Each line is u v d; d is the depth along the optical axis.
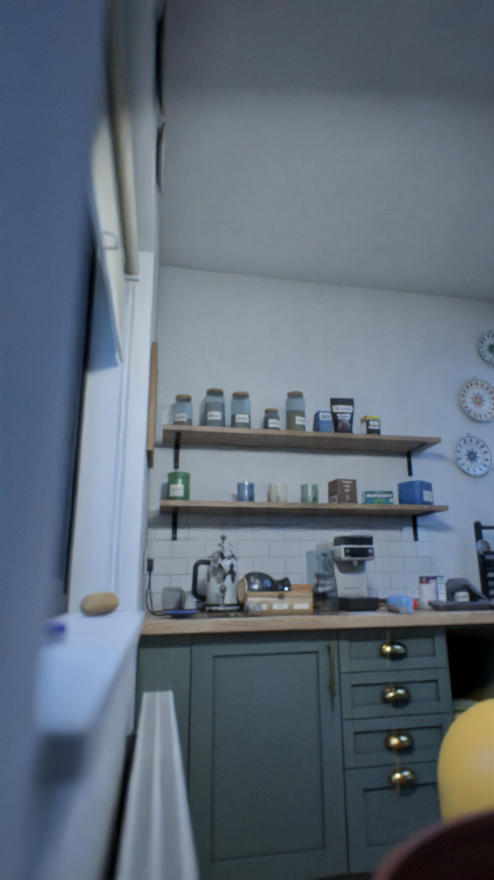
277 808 1.566
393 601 1.845
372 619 1.721
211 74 1.640
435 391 2.762
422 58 1.598
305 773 1.607
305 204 2.211
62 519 1.350
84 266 1.546
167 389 2.458
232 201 2.188
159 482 2.338
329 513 2.409
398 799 1.643
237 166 2.004
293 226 2.347
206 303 2.618
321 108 1.763
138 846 0.545
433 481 2.622
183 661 1.613
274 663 1.672
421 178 2.076
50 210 0.247
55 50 0.244
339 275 2.728
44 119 0.229
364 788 1.623
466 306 2.951
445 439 2.699
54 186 0.253
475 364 2.860
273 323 2.667
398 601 1.794
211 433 2.247
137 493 1.491
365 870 1.564
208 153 1.942
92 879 0.553
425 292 2.900
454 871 0.462
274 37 1.531
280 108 1.761
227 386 2.525
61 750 0.271
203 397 2.485
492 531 2.617
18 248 0.198
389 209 2.247
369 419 2.459
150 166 1.348
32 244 0.217
